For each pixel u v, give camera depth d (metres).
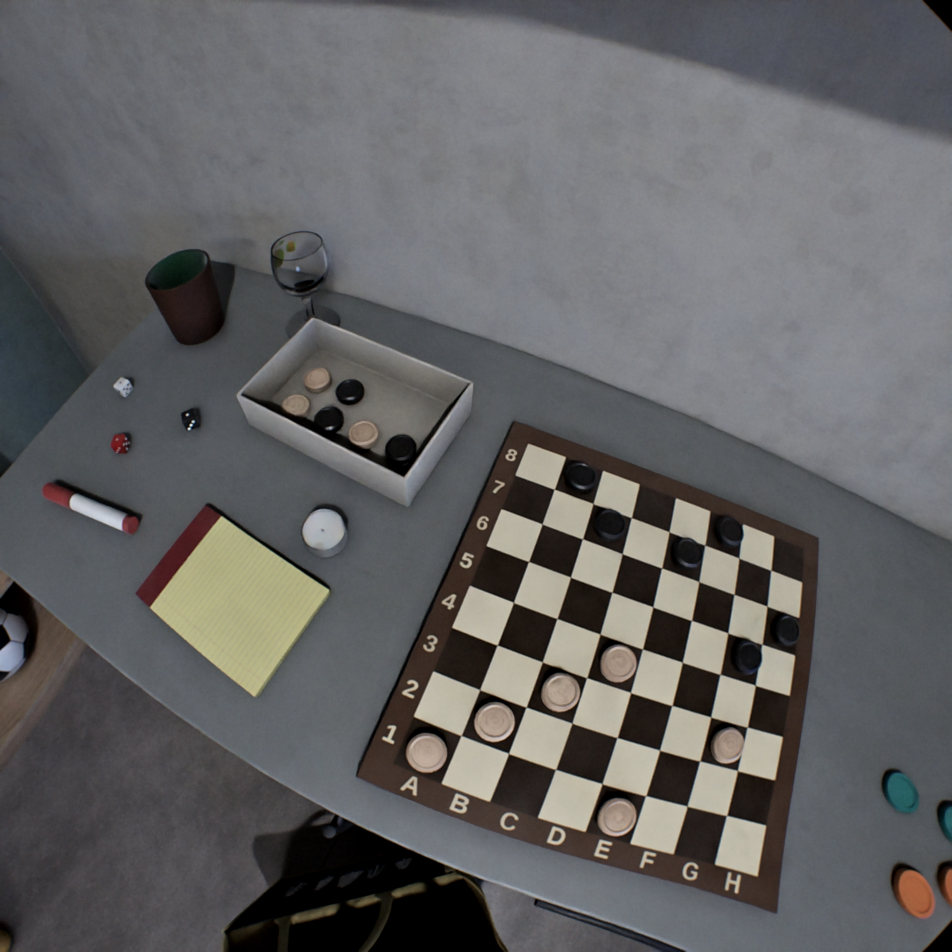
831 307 0.360
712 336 0.448
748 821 0.310
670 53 0.271
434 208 0.466
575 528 0.441
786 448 0.505
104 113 0.494
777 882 0.286
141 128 0.494
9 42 0.462
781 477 0.499
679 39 0.262
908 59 0.223
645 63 0.284
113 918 0.860
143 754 1.055
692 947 0.275
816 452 0.487
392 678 0.381
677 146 0.324
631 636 0.392
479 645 0.385
